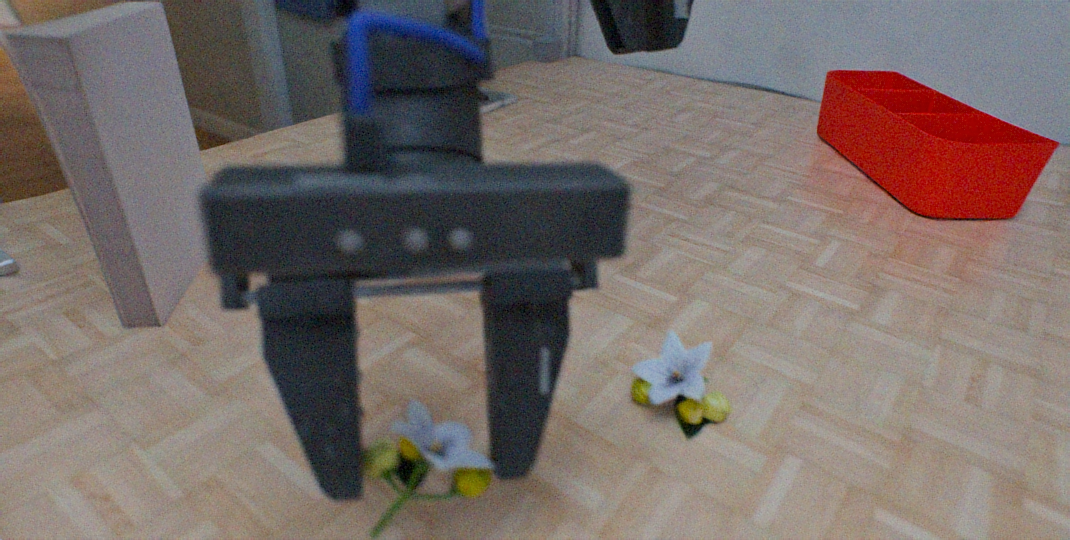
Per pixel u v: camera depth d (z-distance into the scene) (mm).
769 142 779
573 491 321
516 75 1035
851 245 554
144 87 417
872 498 321
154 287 422
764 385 393
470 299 468
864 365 412
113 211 388
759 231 573
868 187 665
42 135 3281
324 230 179
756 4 960
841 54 899
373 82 239
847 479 331
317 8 2371
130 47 401
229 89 3133
